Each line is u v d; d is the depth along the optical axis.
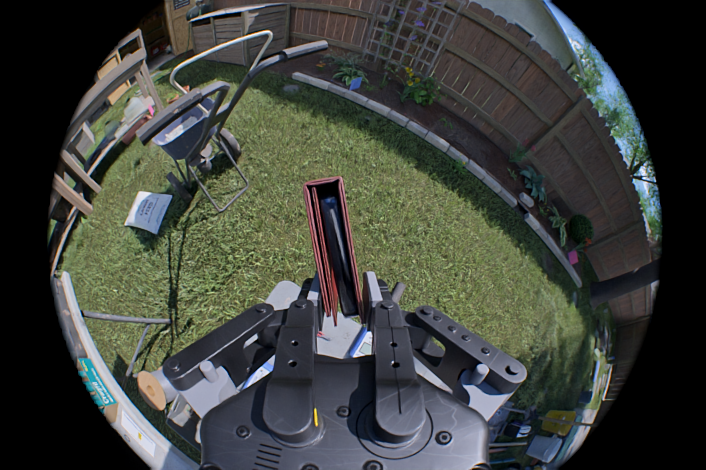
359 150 1.457
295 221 1.156
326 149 1.403
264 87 1.541
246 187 1.152
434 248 1.284
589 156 1.150
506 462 0.662
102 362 0.142
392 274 1.161
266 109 1.469
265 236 1.087
